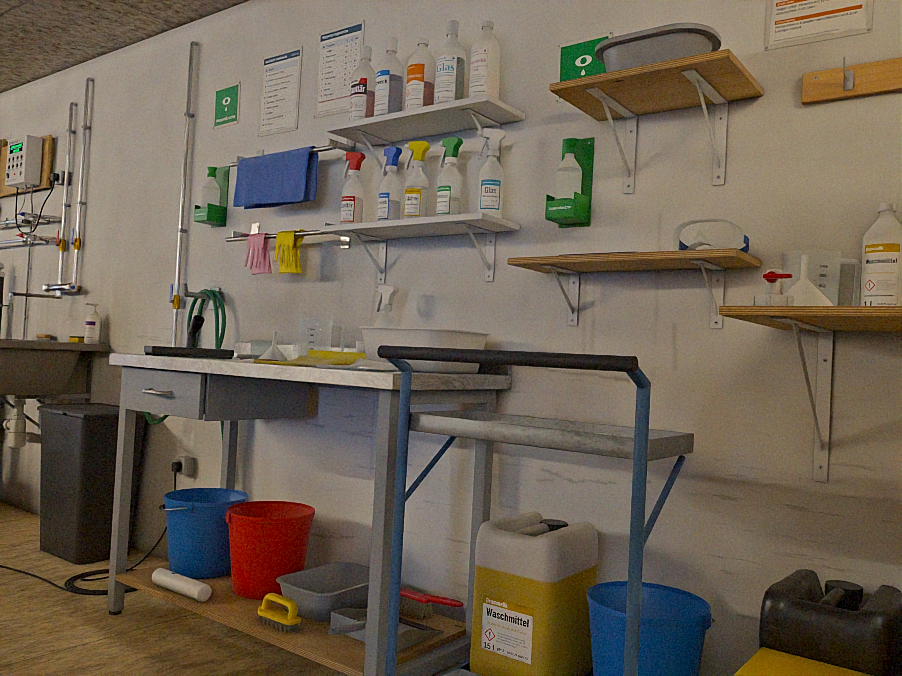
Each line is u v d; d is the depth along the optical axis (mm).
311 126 2841
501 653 1868
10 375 3309
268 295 2938
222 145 3162
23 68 4037
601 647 1734
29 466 4026
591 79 1837
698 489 1911
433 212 2469
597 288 2106
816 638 1456
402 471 1695
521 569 1846
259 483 2914
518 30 2307
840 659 1429
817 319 1428
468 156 2396
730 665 1843
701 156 1950
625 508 2024
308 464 2758
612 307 2076
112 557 2579
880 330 1652
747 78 1759
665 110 2007
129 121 3606
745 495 1843
